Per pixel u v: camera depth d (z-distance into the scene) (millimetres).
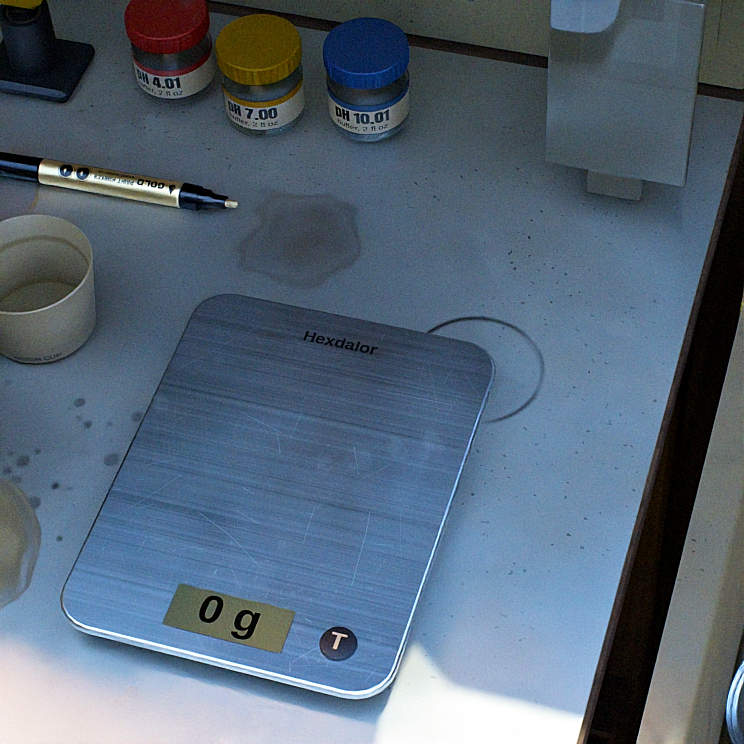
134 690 904
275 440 970
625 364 1012
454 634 914
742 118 1127
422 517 936
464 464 955
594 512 954
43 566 951
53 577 947
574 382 1006
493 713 886
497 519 954
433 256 1068
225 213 1097
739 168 1217
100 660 915
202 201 1089
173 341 1039
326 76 1116
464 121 1135
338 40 1097
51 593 941
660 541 1452
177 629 903
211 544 932
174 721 893
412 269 1063
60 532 963
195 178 1116
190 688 903
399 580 914
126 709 898
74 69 1167
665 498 1407
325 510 941
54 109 1160
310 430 973
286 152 1126
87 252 1025
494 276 1056
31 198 1113
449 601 926
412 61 1170
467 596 927
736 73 1128
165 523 942
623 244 1066
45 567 951
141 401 1014
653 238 1068
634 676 1611
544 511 956
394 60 1084
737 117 1124
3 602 939
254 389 992
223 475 958
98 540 937
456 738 879
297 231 1085
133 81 1172
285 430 974
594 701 900
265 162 1122
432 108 1143
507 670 900
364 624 899
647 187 1093
